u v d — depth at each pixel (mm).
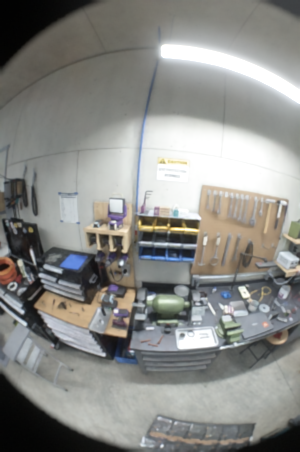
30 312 613
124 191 1065
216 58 437
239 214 1157
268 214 1171
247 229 1228
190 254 1194
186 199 1129
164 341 750
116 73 736
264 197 1159
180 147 1011
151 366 840
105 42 438
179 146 1008
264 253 1331
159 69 774
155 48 669
